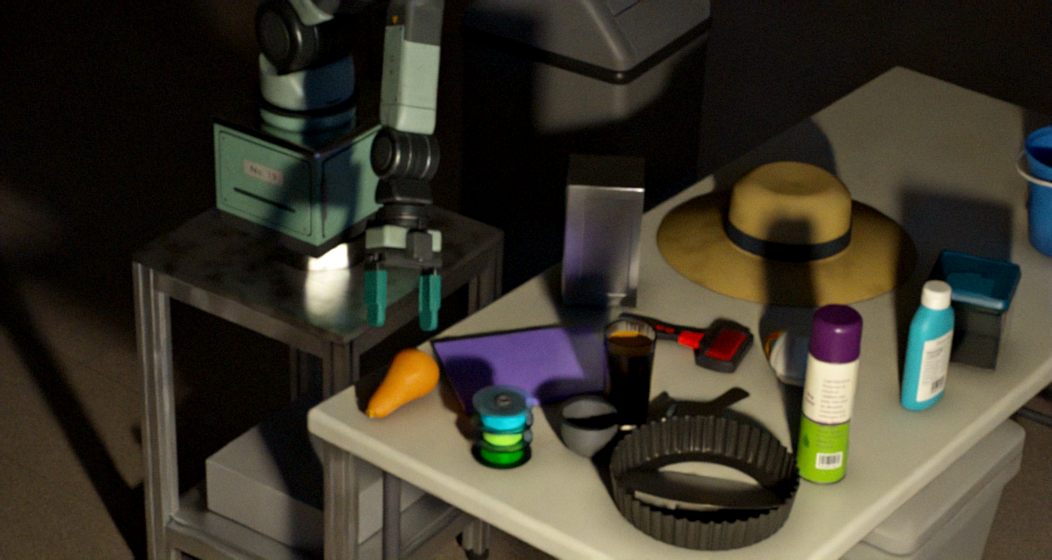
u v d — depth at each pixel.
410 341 4.718
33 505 4.188
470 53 4.554
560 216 4.599
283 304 3.558
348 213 3.592
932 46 6.083
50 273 4.900
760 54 5.999
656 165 4.616
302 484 3.836
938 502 3.753
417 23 3.150
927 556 3.754
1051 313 3.434
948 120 3.986
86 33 5.952
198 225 3.763
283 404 4.500
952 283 3.248
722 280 3.466
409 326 4.768
